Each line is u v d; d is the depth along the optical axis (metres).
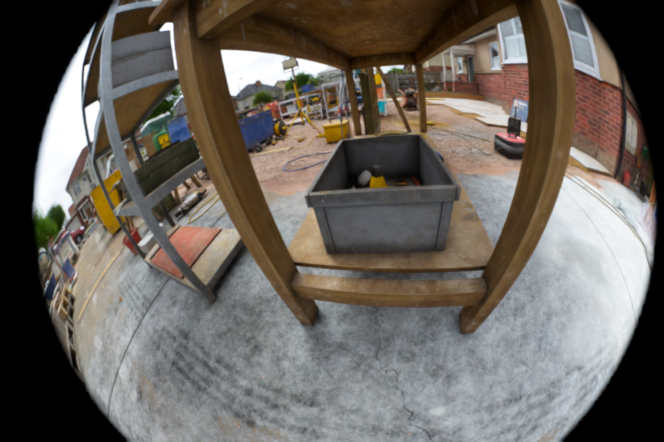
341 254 0.467
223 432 0.222
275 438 0.244
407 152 0.666
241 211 0.300
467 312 0.414
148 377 0.286
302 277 0.448
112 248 1.275
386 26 0.472
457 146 1.648
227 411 0.293
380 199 0.354
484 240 0.406
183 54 0.145
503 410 0.186
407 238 0.408
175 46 0.134
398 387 0.357
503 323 0.403
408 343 0.457
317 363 0.448
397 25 0.458
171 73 0.384
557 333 0.266
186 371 0.379
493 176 1.098
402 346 0.453
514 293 0.465
